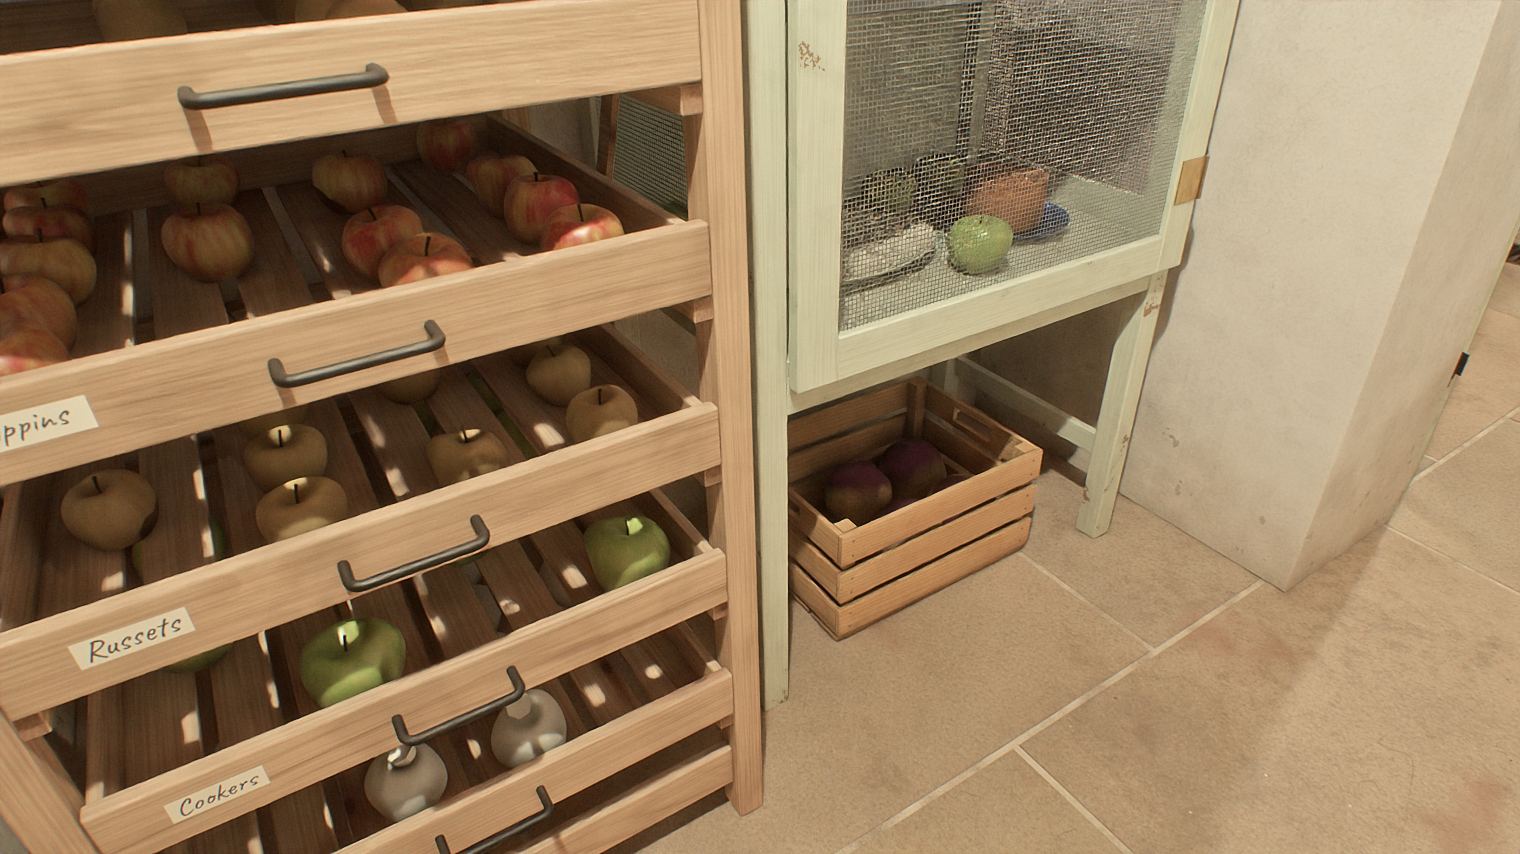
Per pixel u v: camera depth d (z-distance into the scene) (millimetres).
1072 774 1141
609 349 950
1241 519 1449
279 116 506
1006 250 1148
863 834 1078
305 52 499
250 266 782
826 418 1536
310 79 479
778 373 974
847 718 1227
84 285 704
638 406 890
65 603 654
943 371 1757
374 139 1031
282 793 708
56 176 461
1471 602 1389
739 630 937
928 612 1401
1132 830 1070
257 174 980
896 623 1382
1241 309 1342
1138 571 1472
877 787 1132
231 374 552
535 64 572
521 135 995
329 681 736
